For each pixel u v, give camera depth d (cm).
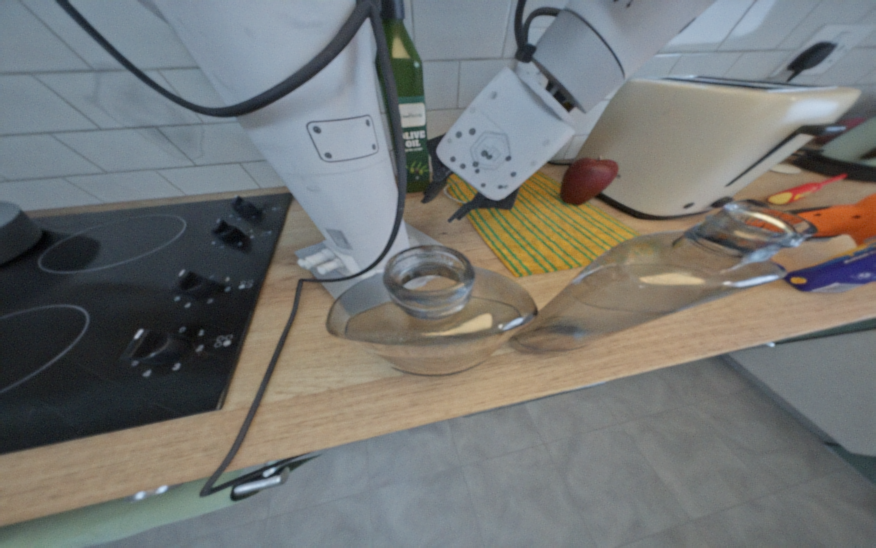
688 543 66.2
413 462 80.0
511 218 38.3
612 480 75.9
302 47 10.2
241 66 10.3
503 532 68.2
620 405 91.5
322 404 19.2
